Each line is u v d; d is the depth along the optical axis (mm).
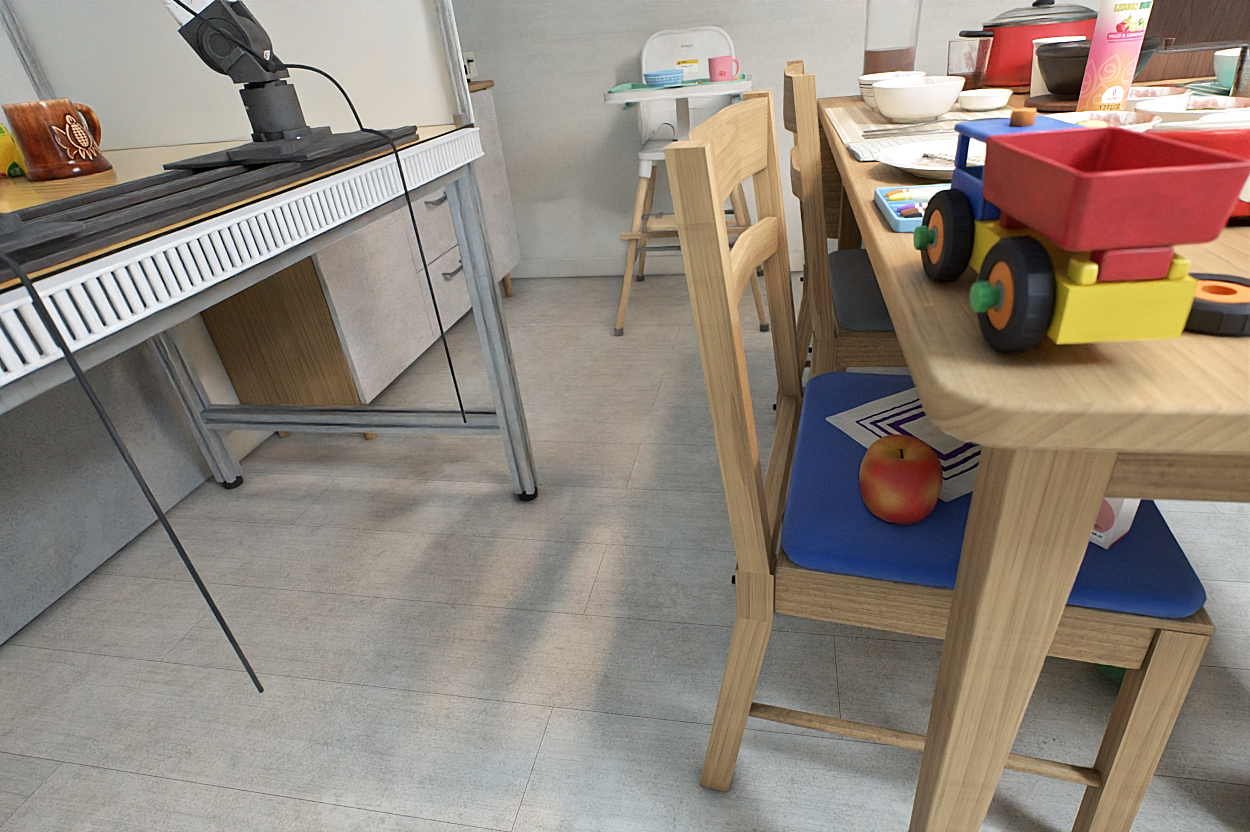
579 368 2093
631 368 2060
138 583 1380
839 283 1286
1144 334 317
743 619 720
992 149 371
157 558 1446
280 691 1110
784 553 686
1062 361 344
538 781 936
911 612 654
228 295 649
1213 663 1005
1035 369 339
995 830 830
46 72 1245
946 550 635
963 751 531
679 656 1102
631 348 2190
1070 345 358
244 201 665
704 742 966
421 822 900
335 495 1598
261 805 940
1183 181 281
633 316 2434
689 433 1702
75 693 1143
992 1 2152
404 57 1122
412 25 1094
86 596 1358
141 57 1199
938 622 651
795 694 1021
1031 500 404
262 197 680
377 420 1464
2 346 424
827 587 669
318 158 779
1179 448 307
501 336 1311
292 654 1177
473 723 1026
